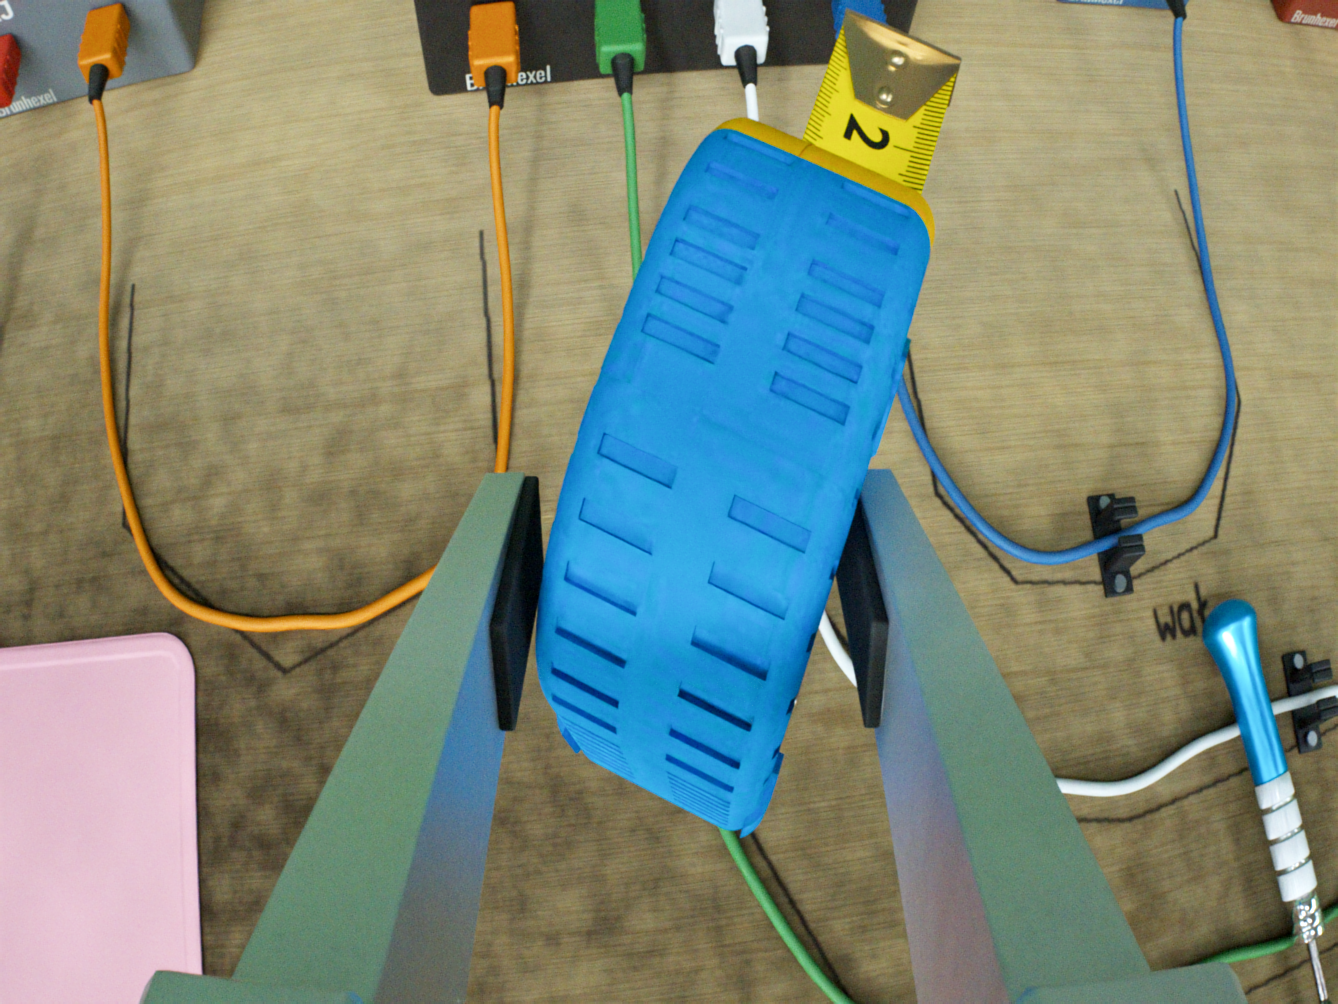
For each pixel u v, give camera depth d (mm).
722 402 126
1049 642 374
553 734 355
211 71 422
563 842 346
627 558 126
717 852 348
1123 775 362
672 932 340
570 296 400
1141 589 382
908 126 210
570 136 420
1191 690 372
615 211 412
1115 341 410
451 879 100
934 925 97
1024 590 379
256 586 362
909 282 132
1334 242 435
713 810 164
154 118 414
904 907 112
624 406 127
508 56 374
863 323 129
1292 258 430
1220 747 367
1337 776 366
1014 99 441
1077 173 432
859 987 338
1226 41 464
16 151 408
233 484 372
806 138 208
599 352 394
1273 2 472
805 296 130
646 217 412
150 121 414
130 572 360
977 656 111
